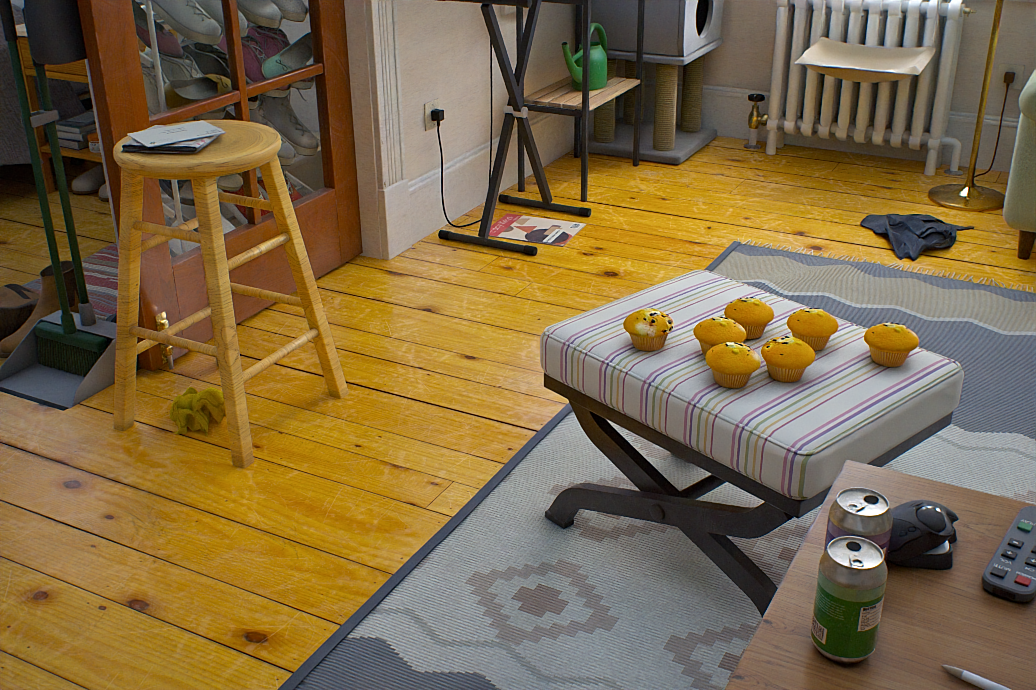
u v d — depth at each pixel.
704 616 1.938
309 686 1.800
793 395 1.778
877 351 1.851
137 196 2.332
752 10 4.325
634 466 1.994
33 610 1.980
